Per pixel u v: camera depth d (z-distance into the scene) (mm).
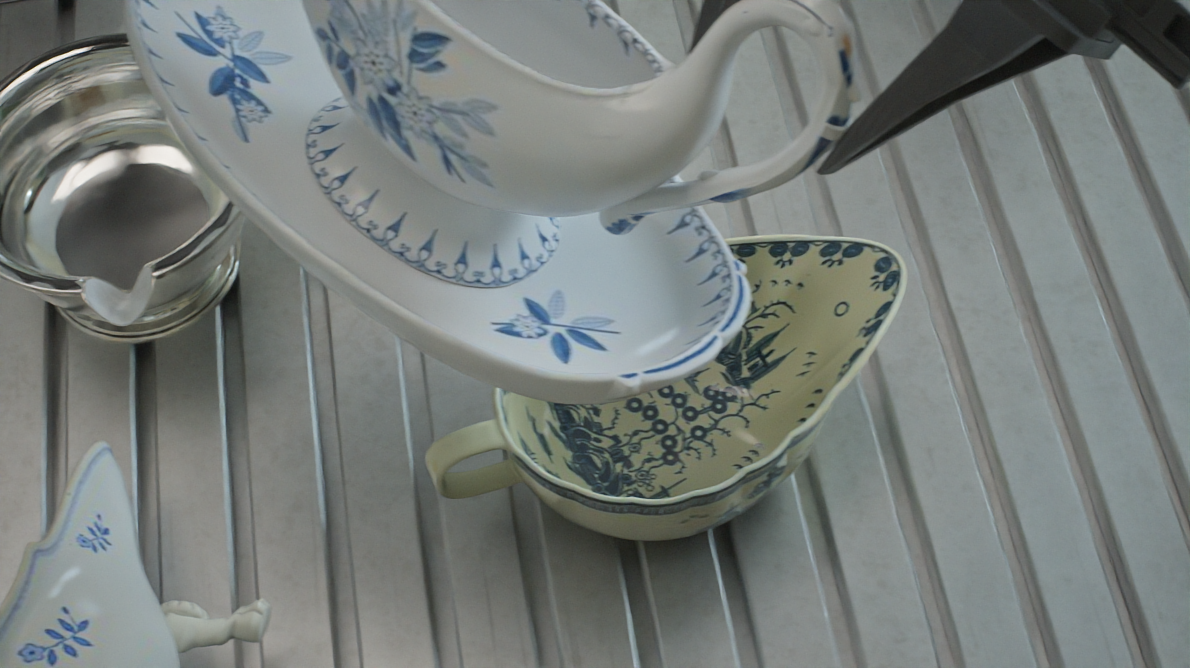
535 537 670
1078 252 731
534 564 663
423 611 639
